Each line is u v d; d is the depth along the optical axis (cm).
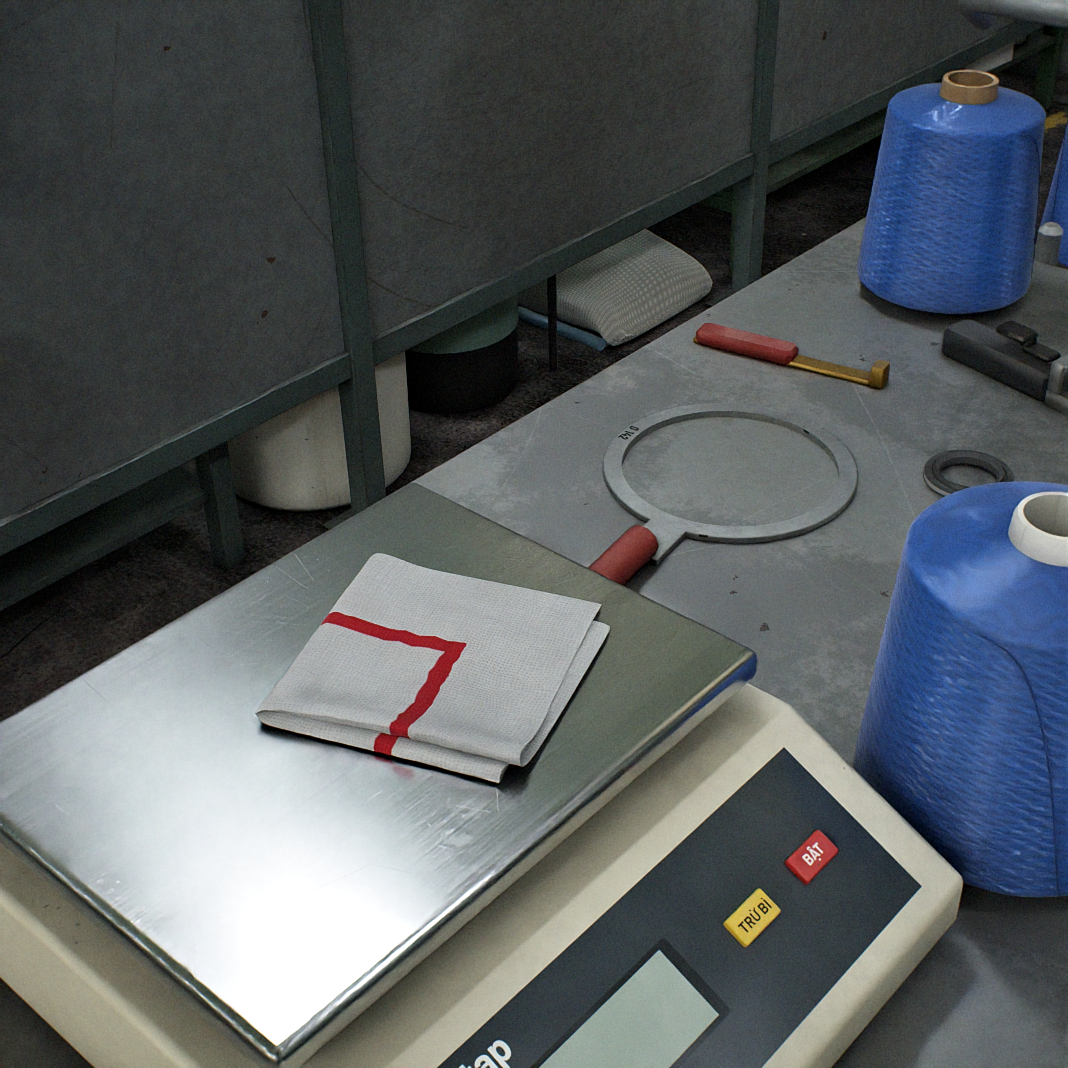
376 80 202.9
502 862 57.1
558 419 106.2
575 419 106.2
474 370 262.1
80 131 172.0
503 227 233.7
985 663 63.5
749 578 90.6
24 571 206.3
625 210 255.9
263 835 58.3
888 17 297.8
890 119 113.4
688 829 62.9
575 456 102.2
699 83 258.5
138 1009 55.5
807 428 103.6
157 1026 54.8
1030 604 63.2
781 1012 59.3
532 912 58.8
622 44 239.1
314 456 234.4
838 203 338.7
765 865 63.0
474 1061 54.3
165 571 228.7
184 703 64.7
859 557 92.1
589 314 281.3
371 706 63.0
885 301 120.4
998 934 68.2
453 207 223.5
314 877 56.5
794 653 84.7
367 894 55.8
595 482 99.5
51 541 212.0
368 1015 55.0
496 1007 55.8
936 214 112.4
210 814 59.3
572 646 66.7
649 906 60.2
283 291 204.3
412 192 215.9
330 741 62.6
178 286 190.6
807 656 84.5
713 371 111.5
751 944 60.6
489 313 257.6
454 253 227.4
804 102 286.1
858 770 74.0
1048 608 63.0
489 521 75.6
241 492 242.3
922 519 69.1
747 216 285.2
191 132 183.5
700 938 60.1
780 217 332.9
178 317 192.4
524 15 219.8
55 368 181.3
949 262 113.9
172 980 53.3
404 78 206.6
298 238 202.8
